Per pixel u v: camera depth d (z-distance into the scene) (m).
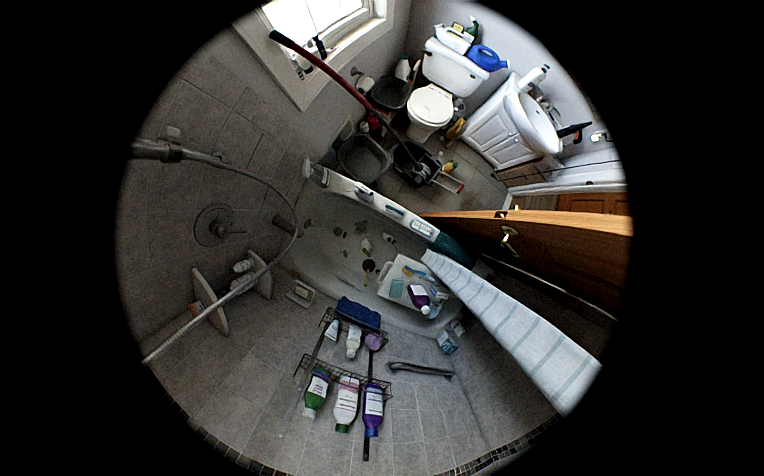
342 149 0.787
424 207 1.248
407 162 1.171
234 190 0.338
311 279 0.901
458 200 1.220
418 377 0.555
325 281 0.952
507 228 0.332
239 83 0.129
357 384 0.363
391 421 0.289
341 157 0.812
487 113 0.585
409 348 0.771
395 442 0.201
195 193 0.197
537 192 0.788
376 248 1.210
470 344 0.713
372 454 0.147
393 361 0.622
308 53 0.162
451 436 0.215
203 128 0.130
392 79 0.649
